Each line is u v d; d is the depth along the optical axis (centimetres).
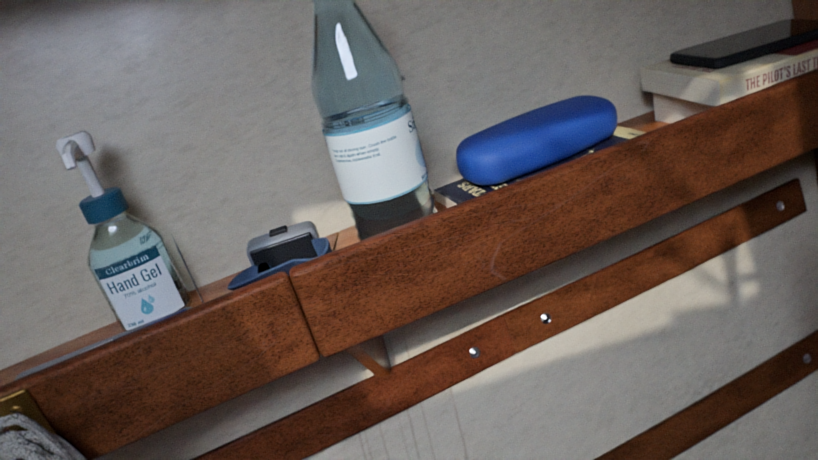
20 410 29.4
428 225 35.6
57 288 43.1
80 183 42.7
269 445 47.5
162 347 32.0
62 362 30.6
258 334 34.0
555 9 53.0
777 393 61.2
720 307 61.1
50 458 28.5
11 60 40.0
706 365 60.4
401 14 48.8
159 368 32.3
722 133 40.9
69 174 42.4
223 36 44.6
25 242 41.9
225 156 46.0
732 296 61.5
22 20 39.8
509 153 45.2
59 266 43.0
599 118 47.9
